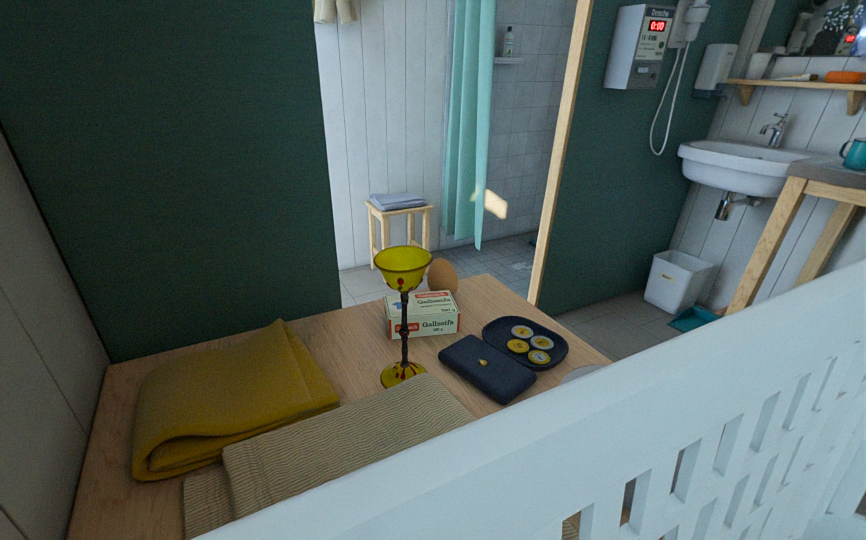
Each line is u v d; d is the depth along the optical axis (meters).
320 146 0.452
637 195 1.979
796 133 1.717
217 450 0.323
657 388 0.104
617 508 0.116
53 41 0.322
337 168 2.240
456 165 2.399
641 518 0.127
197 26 0.358
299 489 0.298
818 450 0.200
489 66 1.974
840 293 0.144
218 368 0.398
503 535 0.093
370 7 1.962
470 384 0.413
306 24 0.395
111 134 0.365
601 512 0.112
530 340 0.476
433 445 0.085
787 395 0.151
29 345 0.298
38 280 0.336
